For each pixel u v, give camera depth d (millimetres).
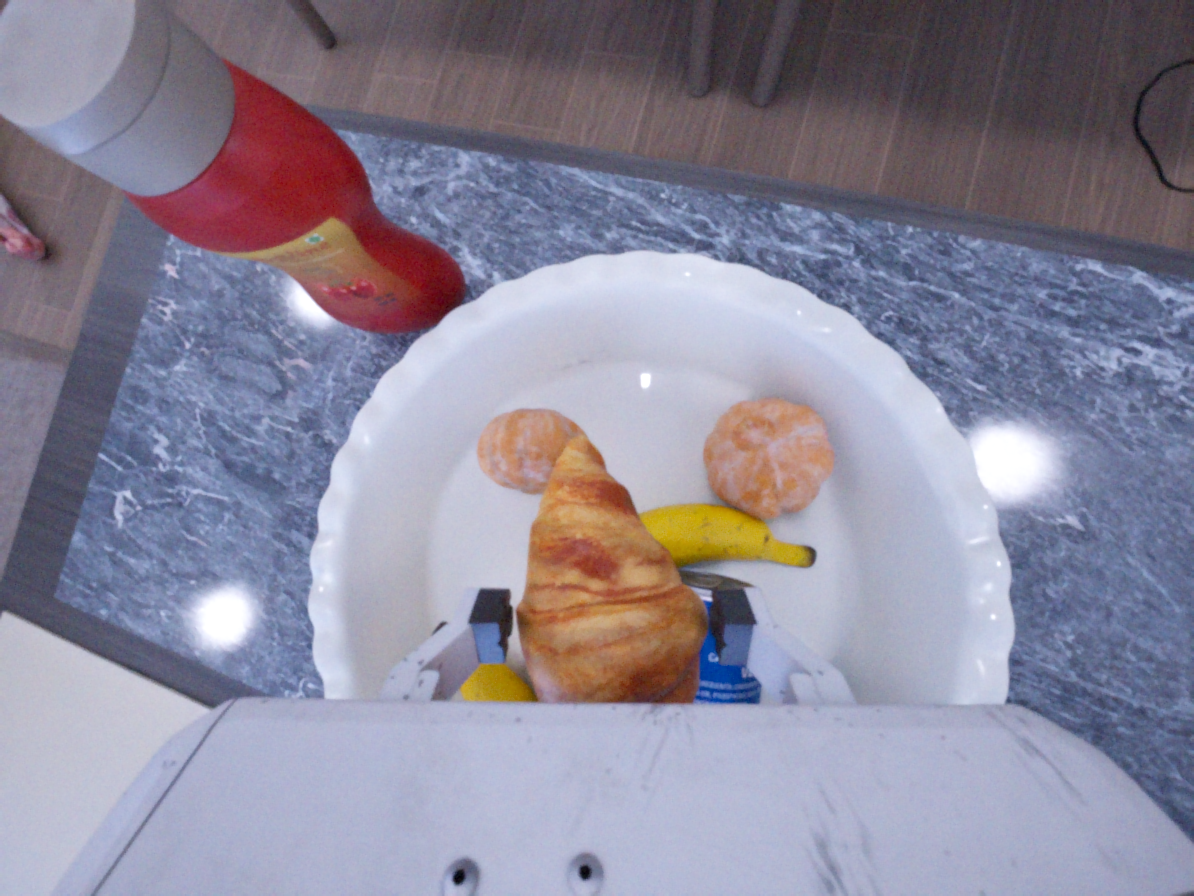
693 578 221
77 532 321
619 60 1099
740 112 1042
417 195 301
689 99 1064
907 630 207
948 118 971
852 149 996
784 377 228
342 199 170
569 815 83
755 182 269
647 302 225
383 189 306
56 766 306
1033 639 226
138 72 116
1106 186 912
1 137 1405
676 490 253
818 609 237
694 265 212
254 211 155
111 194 1312
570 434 217
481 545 268
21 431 576
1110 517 226
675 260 216
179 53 124
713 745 93
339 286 225
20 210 1364
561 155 289
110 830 82
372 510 240
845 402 212
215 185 144
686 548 216
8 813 310
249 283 316
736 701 184
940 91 978
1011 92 955
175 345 322
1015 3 969
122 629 310
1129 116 915
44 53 117
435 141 304
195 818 84
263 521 299
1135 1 931
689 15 1081
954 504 189
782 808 83
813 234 260
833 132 1006
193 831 82
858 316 252
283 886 75
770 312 207
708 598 190
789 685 115
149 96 120
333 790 88
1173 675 216
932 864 75
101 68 114
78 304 1296
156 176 135
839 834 79
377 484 239
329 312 257
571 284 223
